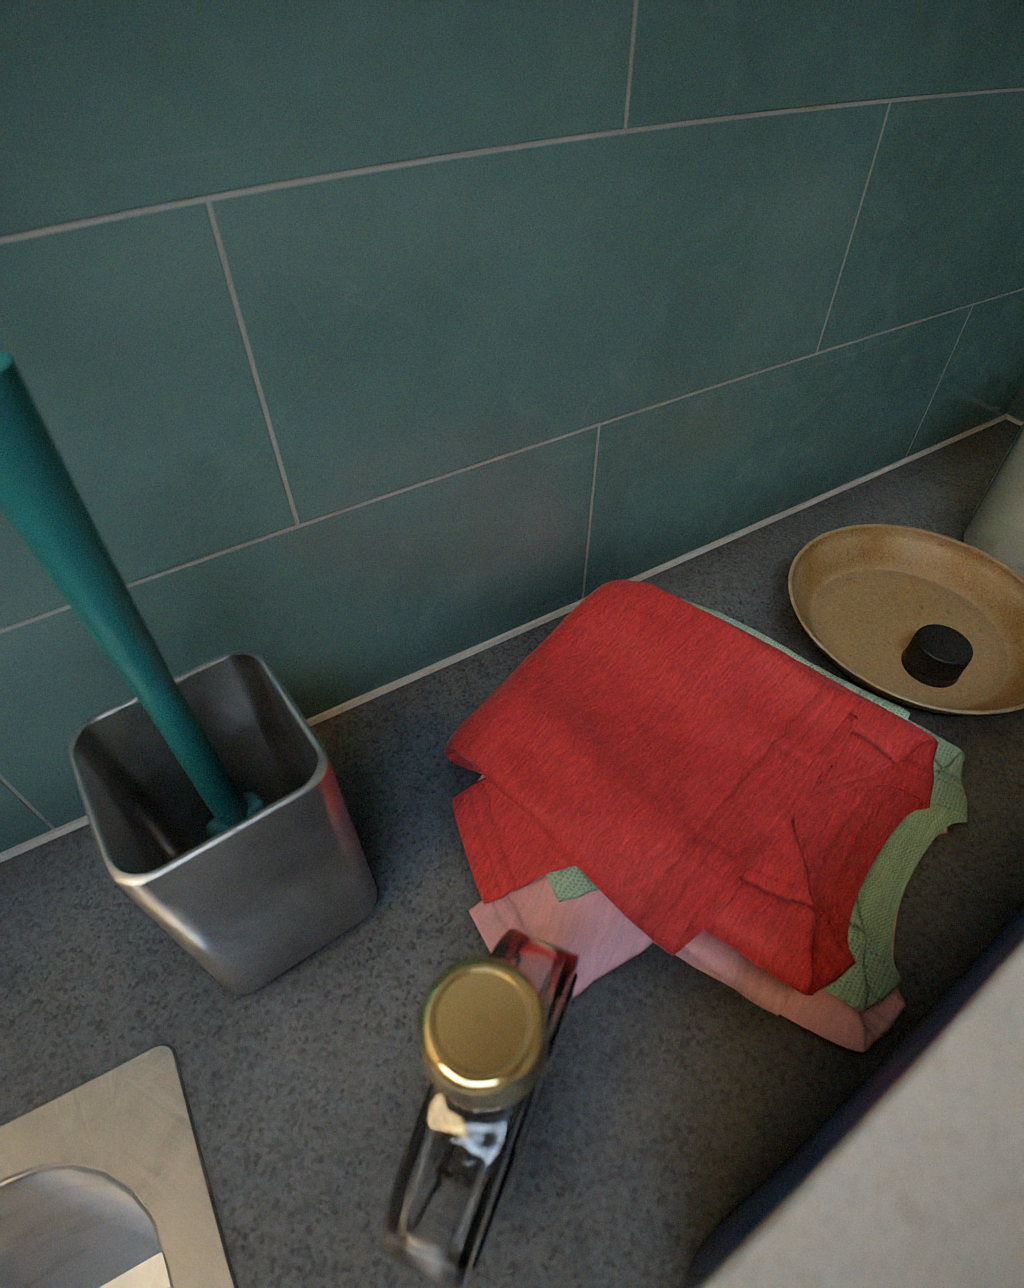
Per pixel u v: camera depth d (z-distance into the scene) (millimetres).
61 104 163
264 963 255
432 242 233
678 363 329
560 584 393
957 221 367
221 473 248
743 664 333
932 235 364
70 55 158
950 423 515
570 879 279
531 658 358
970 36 289
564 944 276
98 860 308
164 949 280
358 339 242
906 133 307
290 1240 215
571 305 278
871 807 301
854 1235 124
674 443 365
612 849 275
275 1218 219
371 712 363
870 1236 124
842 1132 169
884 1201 127
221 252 203
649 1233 214
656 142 250
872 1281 119
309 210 208
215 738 265
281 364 234
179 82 172
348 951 279
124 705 231
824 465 458
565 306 277
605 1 210
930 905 285
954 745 340
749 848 277
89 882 300
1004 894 287
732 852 273
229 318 216
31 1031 258
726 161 270
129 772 248
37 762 286
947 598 407
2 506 143
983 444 530
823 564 419
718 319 324
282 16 173
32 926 287
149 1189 223
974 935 276
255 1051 254
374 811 323
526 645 393
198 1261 209
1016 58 311
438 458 294
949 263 387
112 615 169
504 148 225
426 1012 139
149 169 181
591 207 254
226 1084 246
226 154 187
